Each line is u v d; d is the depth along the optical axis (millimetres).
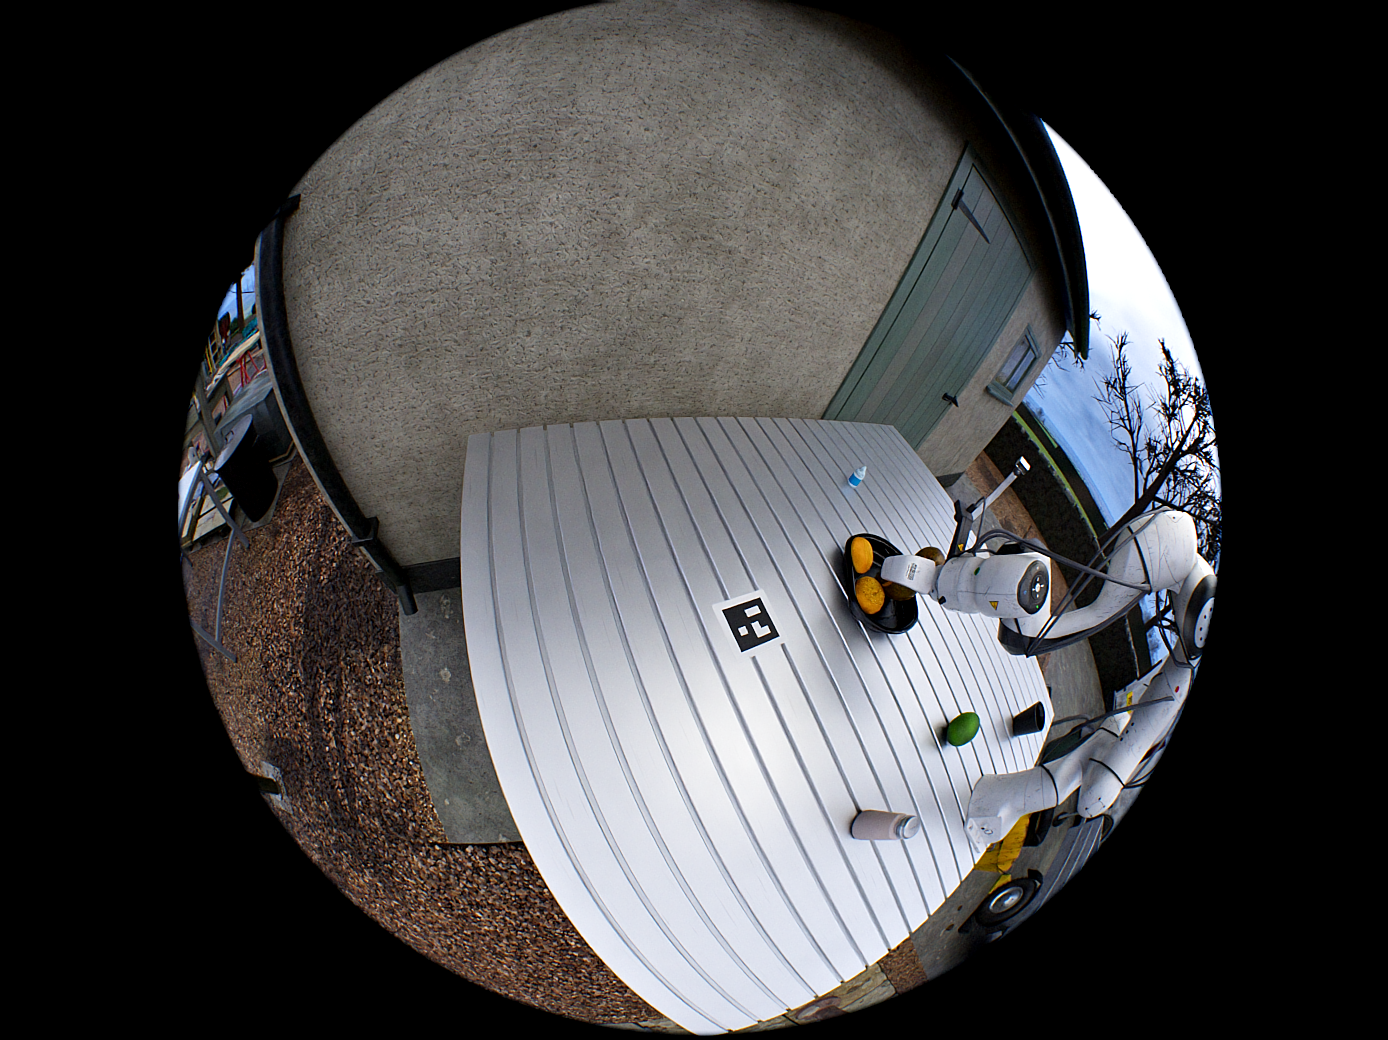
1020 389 1878
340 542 1017
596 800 297
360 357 401
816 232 603
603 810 290
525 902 460
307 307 213
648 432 714
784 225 574
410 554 927
